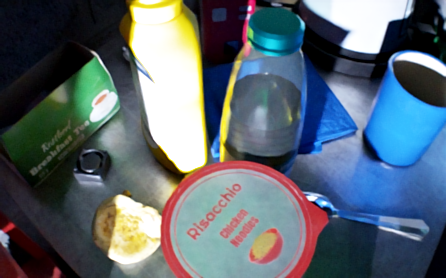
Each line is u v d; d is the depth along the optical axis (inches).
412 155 13.09
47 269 23.57
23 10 14.89
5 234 21.26
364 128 14.60
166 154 12.88
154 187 13.45
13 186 13.41
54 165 13.64
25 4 14.80
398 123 12.18
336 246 11.94
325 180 13.56
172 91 9.99
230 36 16.12
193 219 8.22
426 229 12.07
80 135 14.22
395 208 12.74
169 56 9.52
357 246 11.90
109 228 11.09
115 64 17.70
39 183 13.32
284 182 8.79
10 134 11.24
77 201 13.06
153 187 13.45
